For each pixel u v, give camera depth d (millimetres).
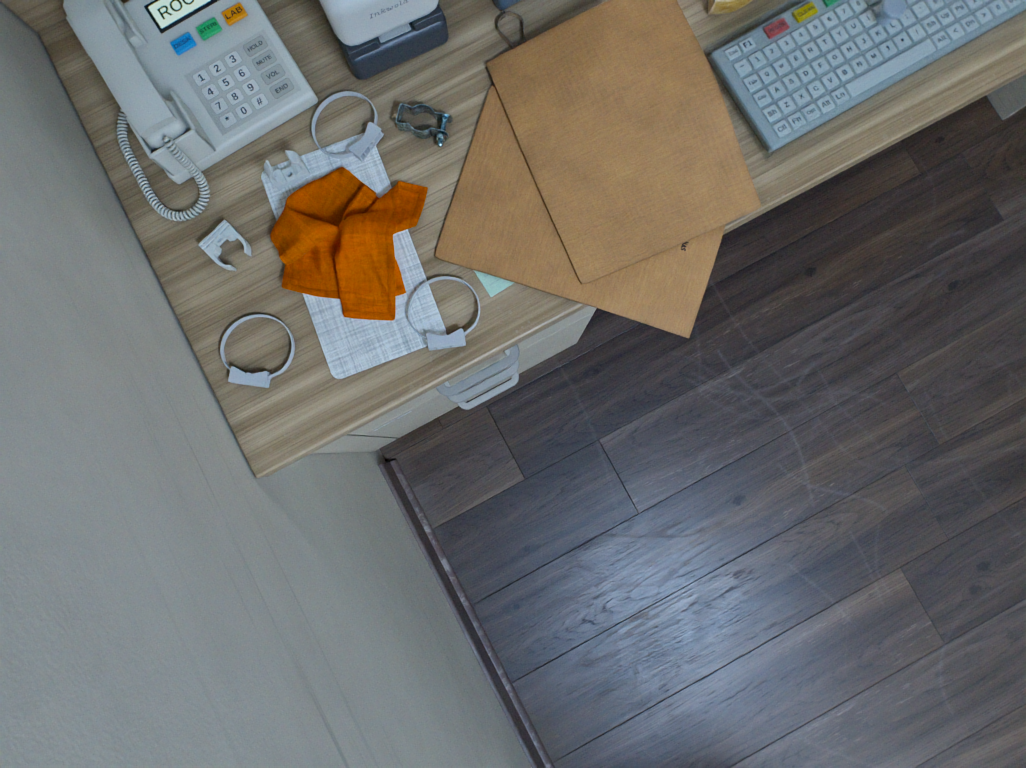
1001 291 1522
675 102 733
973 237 1535
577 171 756
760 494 1479
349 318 752
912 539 1466
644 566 1465
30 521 395
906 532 1468
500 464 1490
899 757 1420
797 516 1473
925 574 1458
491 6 792
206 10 748
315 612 717
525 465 1489
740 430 1494
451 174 771
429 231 764
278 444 740
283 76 756
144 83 674
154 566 487
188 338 754
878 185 1549
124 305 655
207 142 733
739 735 1427
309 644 664
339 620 769
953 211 1542
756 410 1498
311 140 776
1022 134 1559
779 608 1453
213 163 770
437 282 758
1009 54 781
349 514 1020
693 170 746
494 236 756
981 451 1485
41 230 577
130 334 636
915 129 777
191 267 762
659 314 755
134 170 763
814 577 1459
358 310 748
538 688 1440
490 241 756
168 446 596
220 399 746
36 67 747
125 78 674
